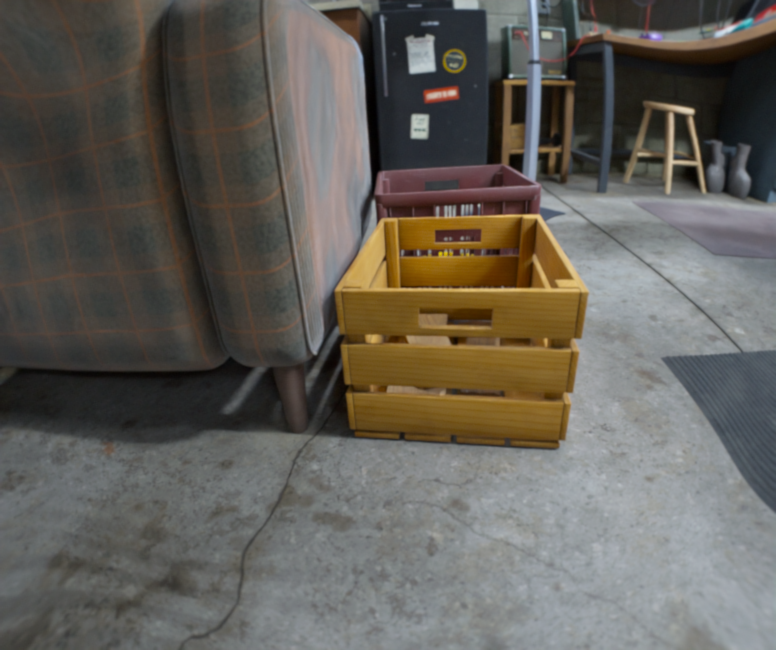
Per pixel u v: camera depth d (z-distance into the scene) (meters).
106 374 0.870
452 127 2.077
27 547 0.483
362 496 0.569
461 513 0.538
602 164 2.083
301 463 0.628
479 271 0.908
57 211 0.497
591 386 0.754
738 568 0.417
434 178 1.185
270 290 0.519
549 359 0.562
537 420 0.605
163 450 0.664
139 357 0.577
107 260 0.518
